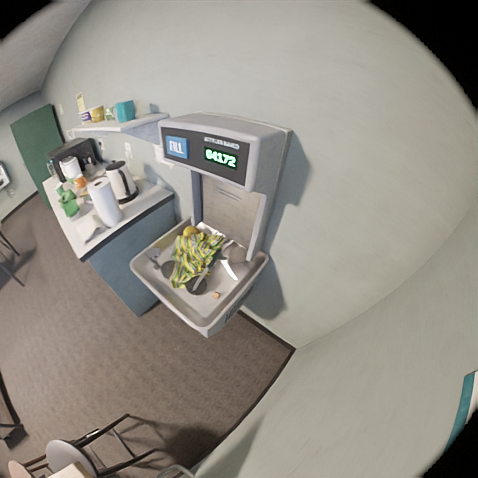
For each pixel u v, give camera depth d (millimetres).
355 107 242
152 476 625
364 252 474
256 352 1302
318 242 596
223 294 741
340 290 639
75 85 832
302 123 371
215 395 1102
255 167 366
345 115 276
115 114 649
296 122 380
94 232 780
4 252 1905
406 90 108
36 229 2203
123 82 602
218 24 225
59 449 305
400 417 119
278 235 713
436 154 144
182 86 488
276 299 1003
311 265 682
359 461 111
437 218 220
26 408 722
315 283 722
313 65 224
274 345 1330
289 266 776
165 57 403
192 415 1001
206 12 191
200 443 857
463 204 128
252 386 1138
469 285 99
